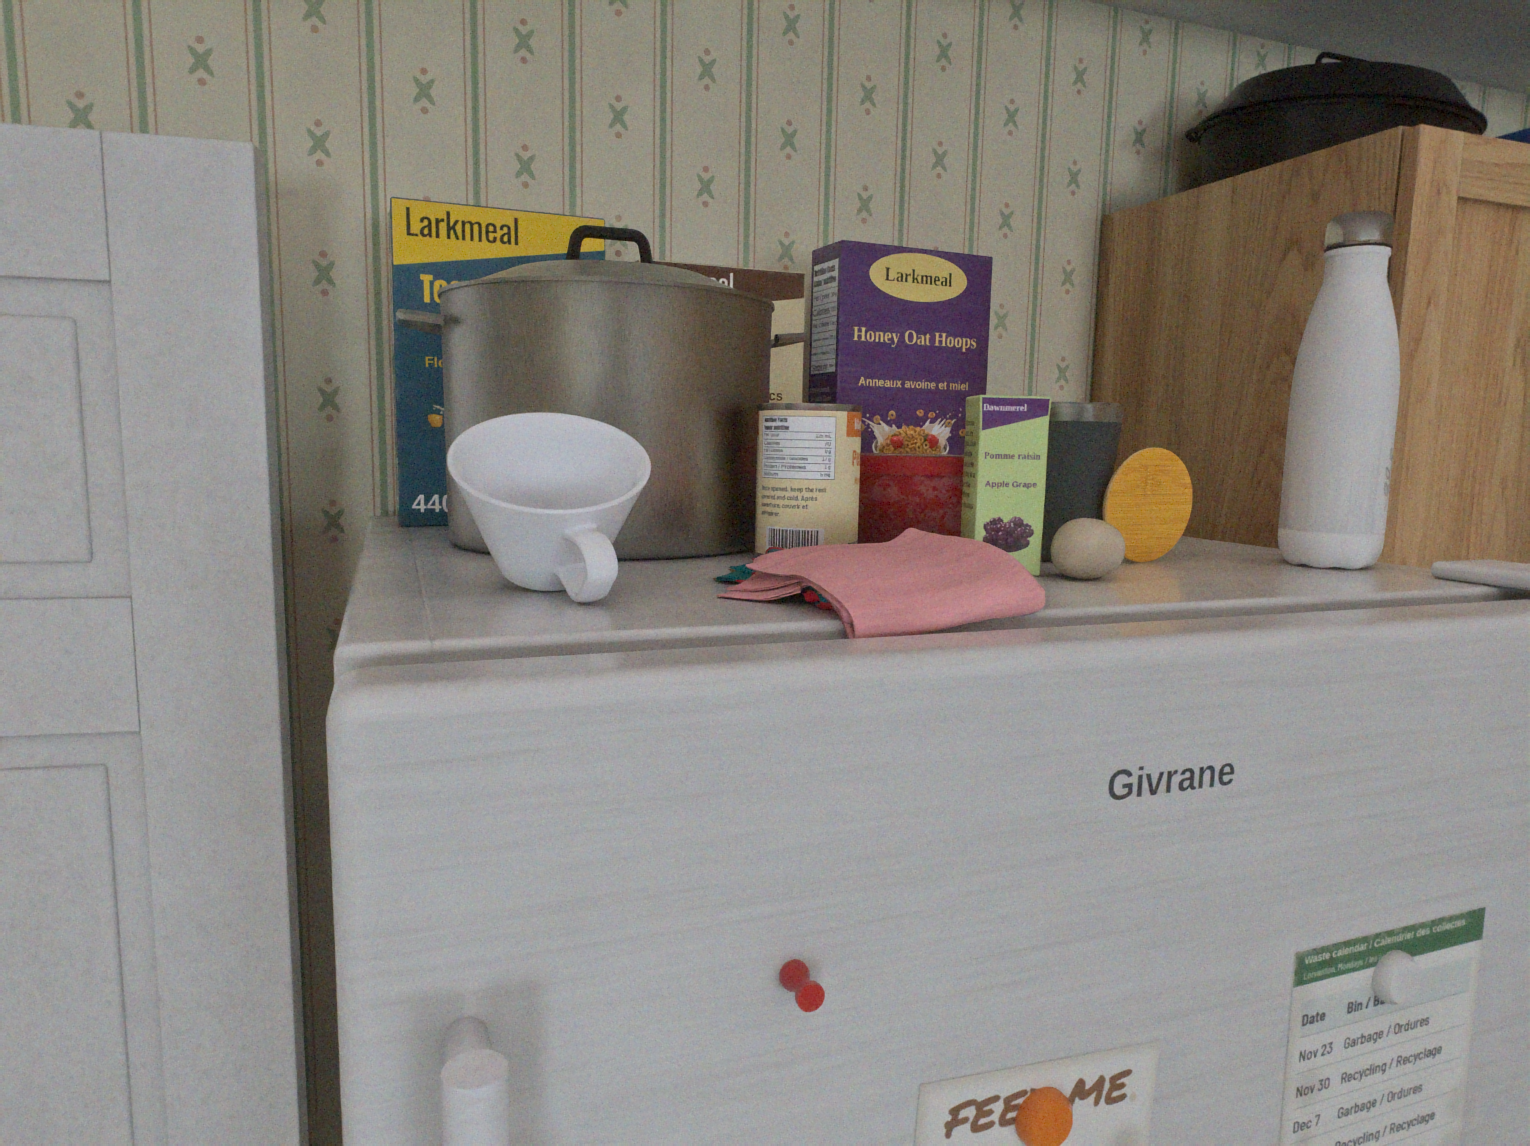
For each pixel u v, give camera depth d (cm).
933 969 44.7
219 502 85.7
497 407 68.7
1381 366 69.5
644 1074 40.3
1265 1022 52.8
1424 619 54.4
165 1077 91.2
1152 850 48.4
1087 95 131.9
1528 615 56.9
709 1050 41.2
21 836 86.1
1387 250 70.0
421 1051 36.9
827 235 121.6
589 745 37.7
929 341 108.1
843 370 104.3
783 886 41.4
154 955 90.3
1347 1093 55.8
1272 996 52.7
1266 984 52.5
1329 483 71.1
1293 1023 53.5
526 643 42.8
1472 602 63.8
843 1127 44.1
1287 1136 54.5
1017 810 45.2
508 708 36.5
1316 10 131.4
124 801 88.0
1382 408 69.9
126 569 85.5
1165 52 135.3
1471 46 142.0
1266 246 110.0
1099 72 132.0
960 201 127.3
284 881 91.2
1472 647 54.7
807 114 118.7
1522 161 98.7
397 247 88.2
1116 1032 49.1
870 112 121.5
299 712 107.5
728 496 72.8
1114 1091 49.5
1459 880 57.0
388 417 106.7
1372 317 69.6
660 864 39.3
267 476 86.3
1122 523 72.3
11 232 79.8
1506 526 106.2
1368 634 52.0
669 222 114.6
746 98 115.9
